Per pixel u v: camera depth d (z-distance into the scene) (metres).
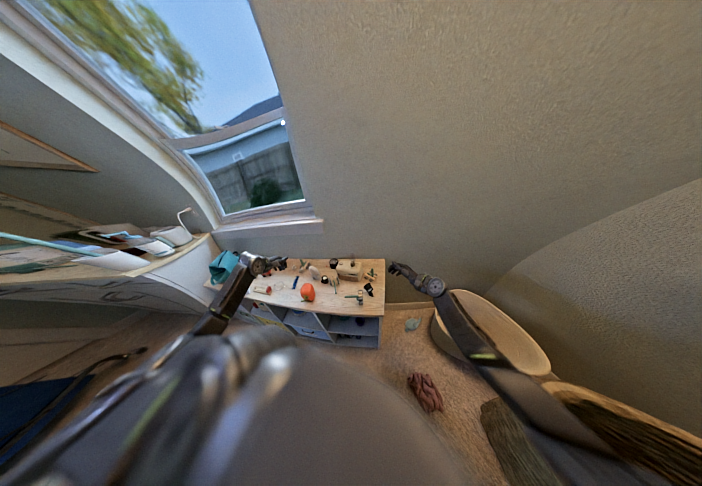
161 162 0.880
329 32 0.441
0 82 0.806
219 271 1.054
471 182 0.588
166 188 0.981
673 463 0.532
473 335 0.323
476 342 0.317
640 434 0.520
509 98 0.459
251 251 1.205
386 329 1.156
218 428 0.108
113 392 0.266
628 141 0.512
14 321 1.435
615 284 0.621
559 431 0.260
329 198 0.809
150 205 1.133
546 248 0.707
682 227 0.564
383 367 0.913
